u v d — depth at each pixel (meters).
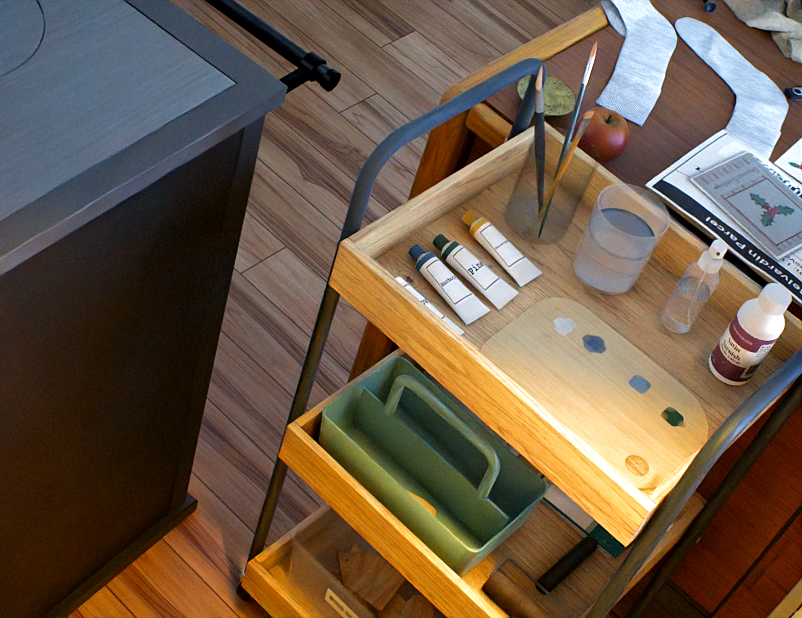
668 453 1.420
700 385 1.499
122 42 1.486
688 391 1.483
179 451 1.958
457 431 1.747
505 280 1.533
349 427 1.760
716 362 1.503
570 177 1.642
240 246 2.514
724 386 1.506
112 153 1.375
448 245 1.516
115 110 1.416
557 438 1.344
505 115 1.755
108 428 1.710
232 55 1.515
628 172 1.738
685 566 1.952
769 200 1.646
